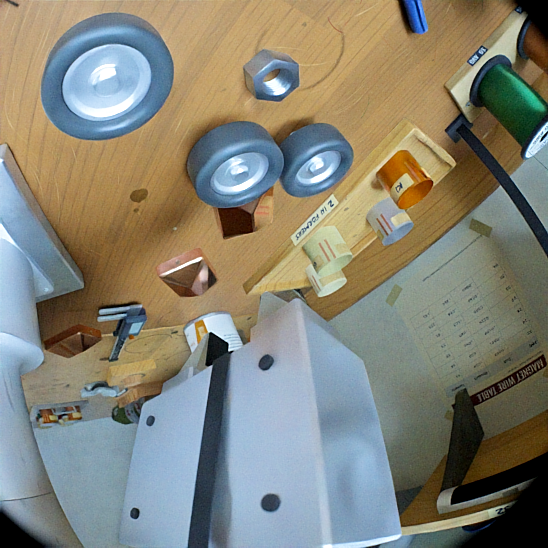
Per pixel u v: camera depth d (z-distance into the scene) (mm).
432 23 180
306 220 383
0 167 137
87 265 284
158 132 197
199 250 339
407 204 348
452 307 459
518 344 362
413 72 227
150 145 203
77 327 372
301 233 389
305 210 365
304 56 185
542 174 332
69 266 245
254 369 112
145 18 126
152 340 539
